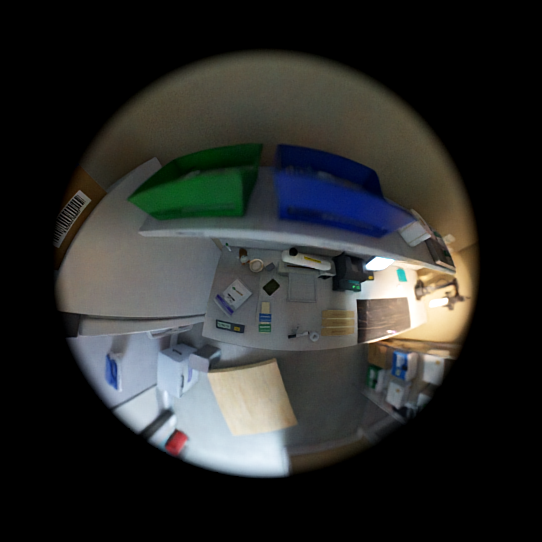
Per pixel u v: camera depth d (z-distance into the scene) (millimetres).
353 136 143
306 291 584
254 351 1195
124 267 184
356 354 1086
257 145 168
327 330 535
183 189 113
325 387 921
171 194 118
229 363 1112
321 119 132
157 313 303
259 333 557
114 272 152
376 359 785
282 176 94
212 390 909
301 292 583
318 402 818
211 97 90
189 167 203
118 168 168
